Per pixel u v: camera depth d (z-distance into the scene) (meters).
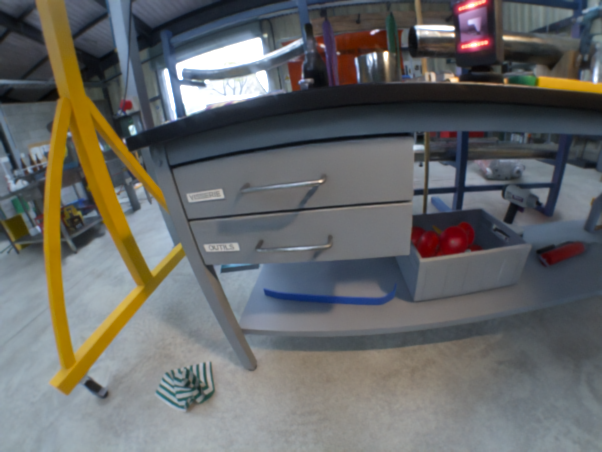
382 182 0.392
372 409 0.554
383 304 0.691
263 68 1.283
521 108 0.298
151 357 0.782
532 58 0.480
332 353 0.763
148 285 0.957
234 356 0.790
